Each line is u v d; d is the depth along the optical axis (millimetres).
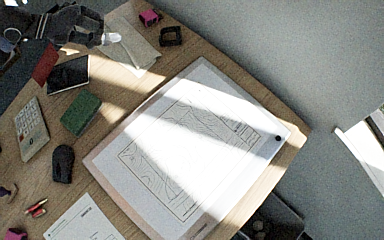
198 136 523
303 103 577
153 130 519
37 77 442
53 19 323
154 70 606
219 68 627
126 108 557
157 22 673
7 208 405
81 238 424
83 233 430
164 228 442
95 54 613
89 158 481
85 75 570
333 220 842
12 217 399
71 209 448
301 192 920
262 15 473
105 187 461
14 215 402
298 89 558
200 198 472
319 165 697
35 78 435
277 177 526
